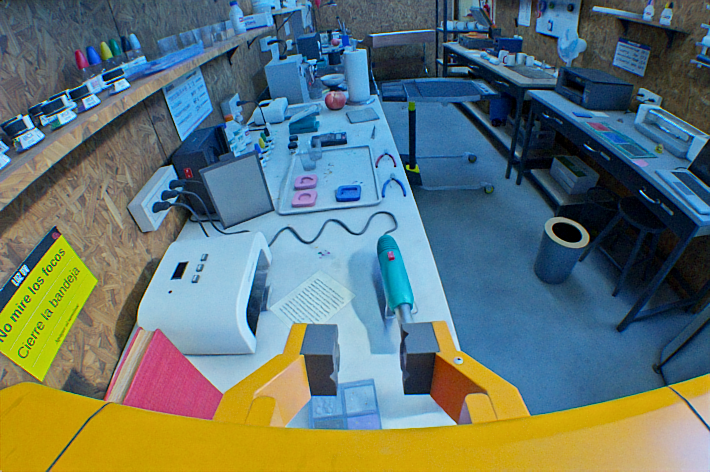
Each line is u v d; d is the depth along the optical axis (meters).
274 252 0.680
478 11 2.735
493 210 2.156
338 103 1.304
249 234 0.576
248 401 0.067
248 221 0.777
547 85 1.906
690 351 0.950
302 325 0.098
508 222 2.045
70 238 0.420
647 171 1.059
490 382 0.071
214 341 0.464
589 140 1.431
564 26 2.041
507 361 1.325
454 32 3.339
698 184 0.939
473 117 3.508
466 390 0.075
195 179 0.736
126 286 0.552
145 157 0.644
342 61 2.532
